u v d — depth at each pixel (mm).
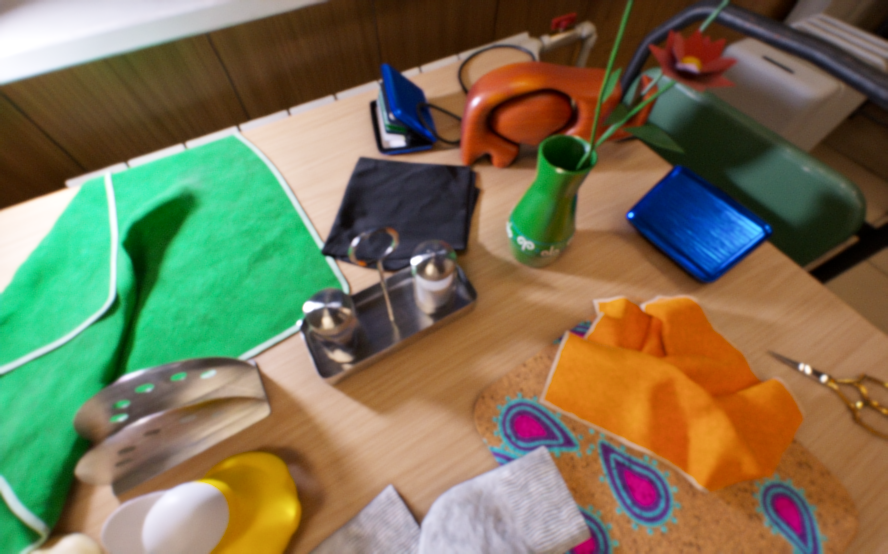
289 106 661
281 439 307
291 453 302
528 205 334
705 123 489
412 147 473
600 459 296
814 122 868
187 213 426
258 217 426
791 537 269
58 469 280
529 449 300
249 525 240
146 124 571
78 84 496
